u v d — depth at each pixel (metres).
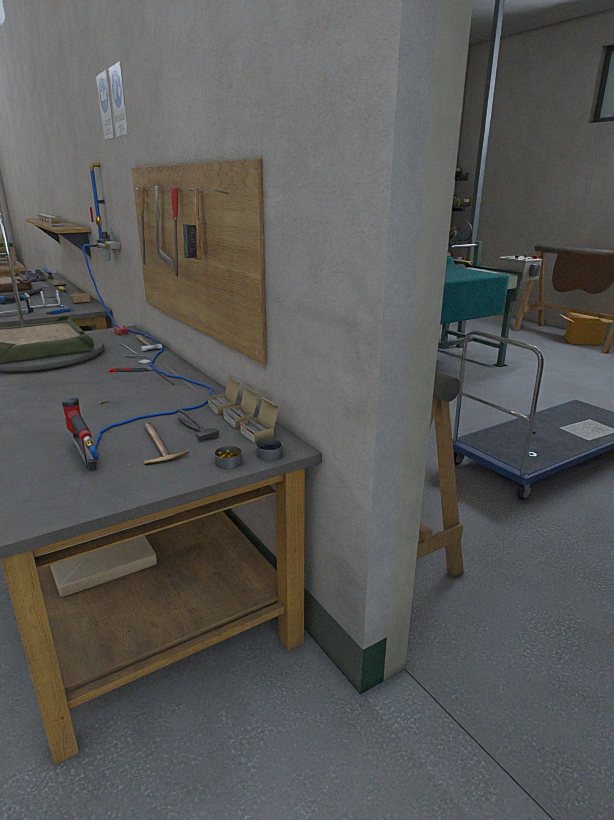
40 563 1.464
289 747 1.661
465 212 7.399
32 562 1.363
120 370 2.447
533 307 6.455
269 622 2.136
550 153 6.235
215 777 1.576
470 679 1.894
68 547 1.529
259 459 1.675
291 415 1.838
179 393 2.202
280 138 1.552
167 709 1.780
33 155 4.950
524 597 2.273
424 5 1.120
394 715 1.763
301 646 2.025
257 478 1.610
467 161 7.203
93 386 2.273
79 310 3.642
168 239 2.427
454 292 4.466
